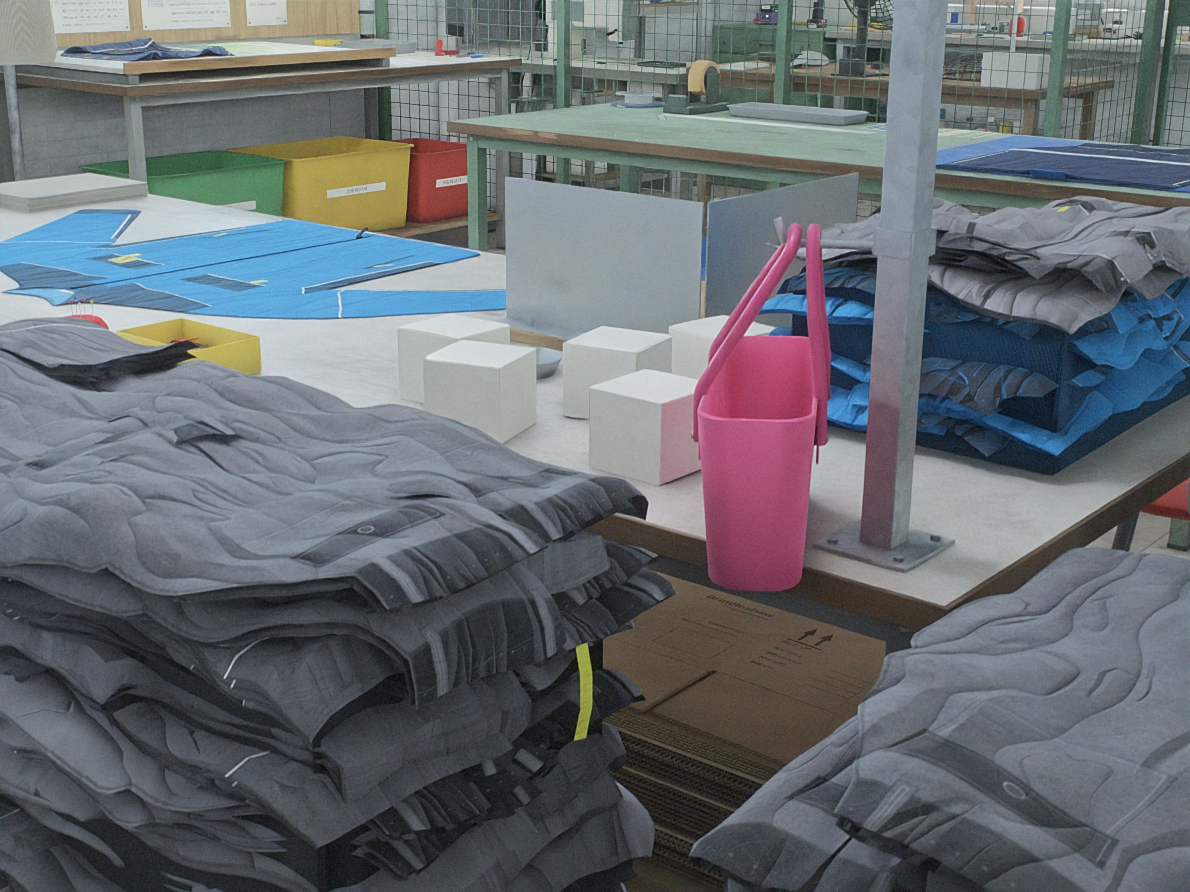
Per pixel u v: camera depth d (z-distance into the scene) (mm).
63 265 2817
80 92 6121
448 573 1122
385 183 6299
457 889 1208
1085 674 1108
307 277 2744
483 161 4586
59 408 1453
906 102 1428
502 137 4432
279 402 1477
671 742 1957
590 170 7902
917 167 1436
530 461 1366
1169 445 1892
